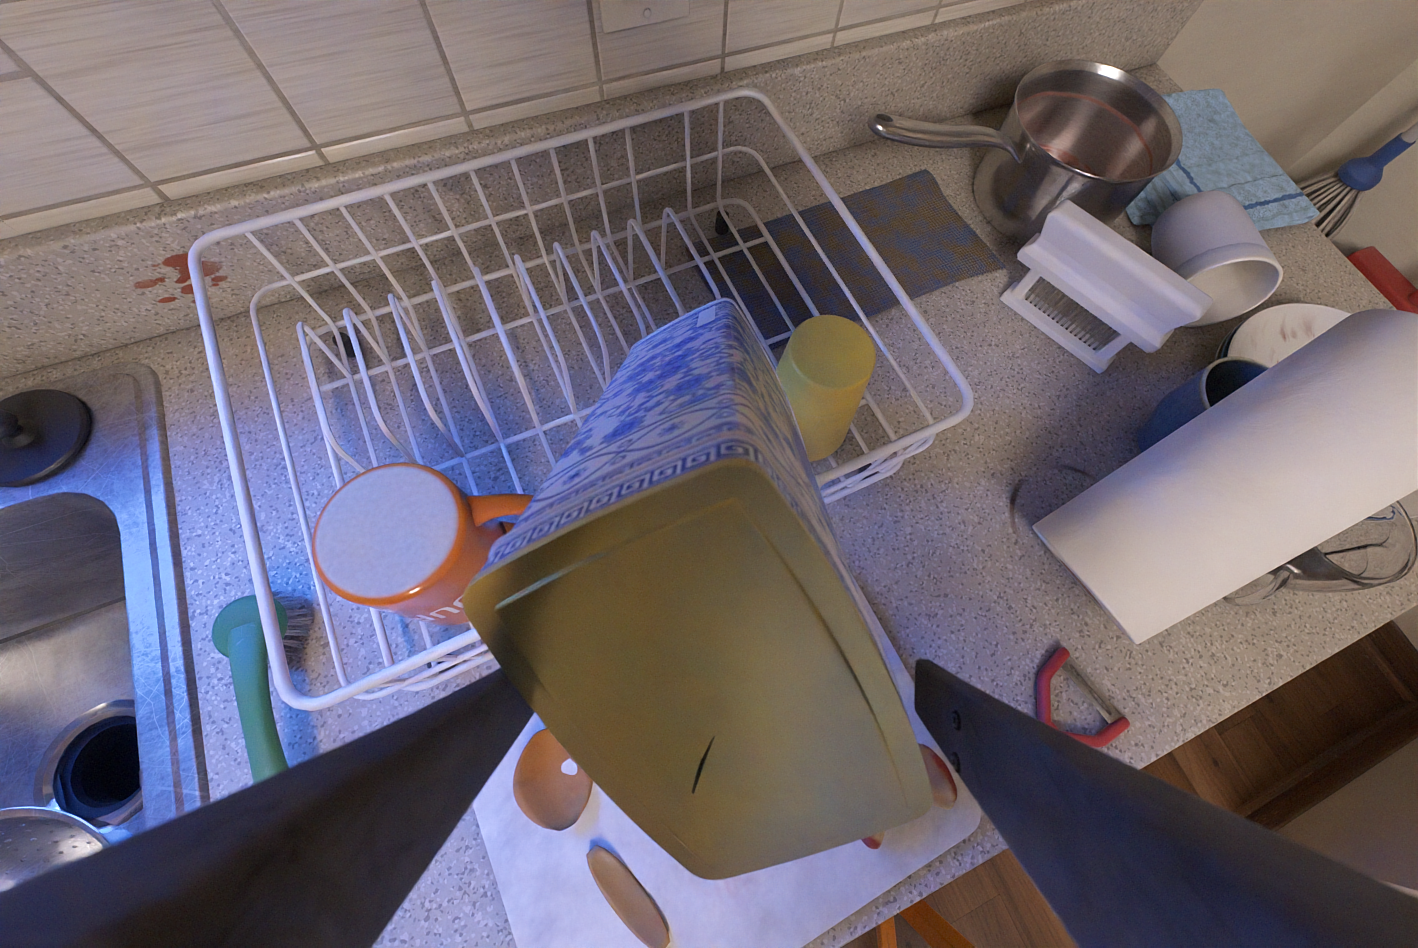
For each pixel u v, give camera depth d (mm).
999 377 509
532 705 108
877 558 442
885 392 496
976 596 436
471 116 435
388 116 412
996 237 569
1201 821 59
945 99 593
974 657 420
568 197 454
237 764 365
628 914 339
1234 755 1278
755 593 96
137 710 370
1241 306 522
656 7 415
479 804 357
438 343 484
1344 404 312
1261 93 888
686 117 439
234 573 407
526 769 357
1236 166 605
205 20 328
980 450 482
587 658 101
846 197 573
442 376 473
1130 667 425
